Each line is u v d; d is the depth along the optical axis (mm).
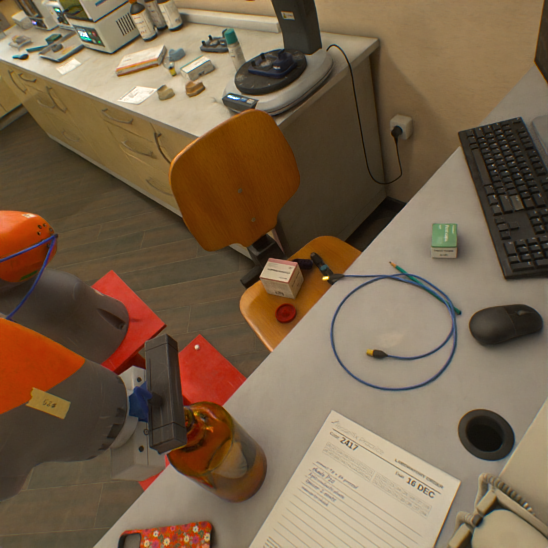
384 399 721
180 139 1598
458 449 645
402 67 1502
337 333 823
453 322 763
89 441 437
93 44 2177
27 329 416
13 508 1687
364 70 1558
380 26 1450
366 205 1946
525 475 414
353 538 610
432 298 812
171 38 2035
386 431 689
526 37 1165
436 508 606
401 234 927
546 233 808
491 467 620
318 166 1599
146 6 2070
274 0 1356
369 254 918
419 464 645
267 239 1455
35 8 2592
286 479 687
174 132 1591
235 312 1976
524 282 780
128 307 1257
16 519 1655
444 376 717
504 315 713
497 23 1191
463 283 813
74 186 3084
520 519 351
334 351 797
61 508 1632
